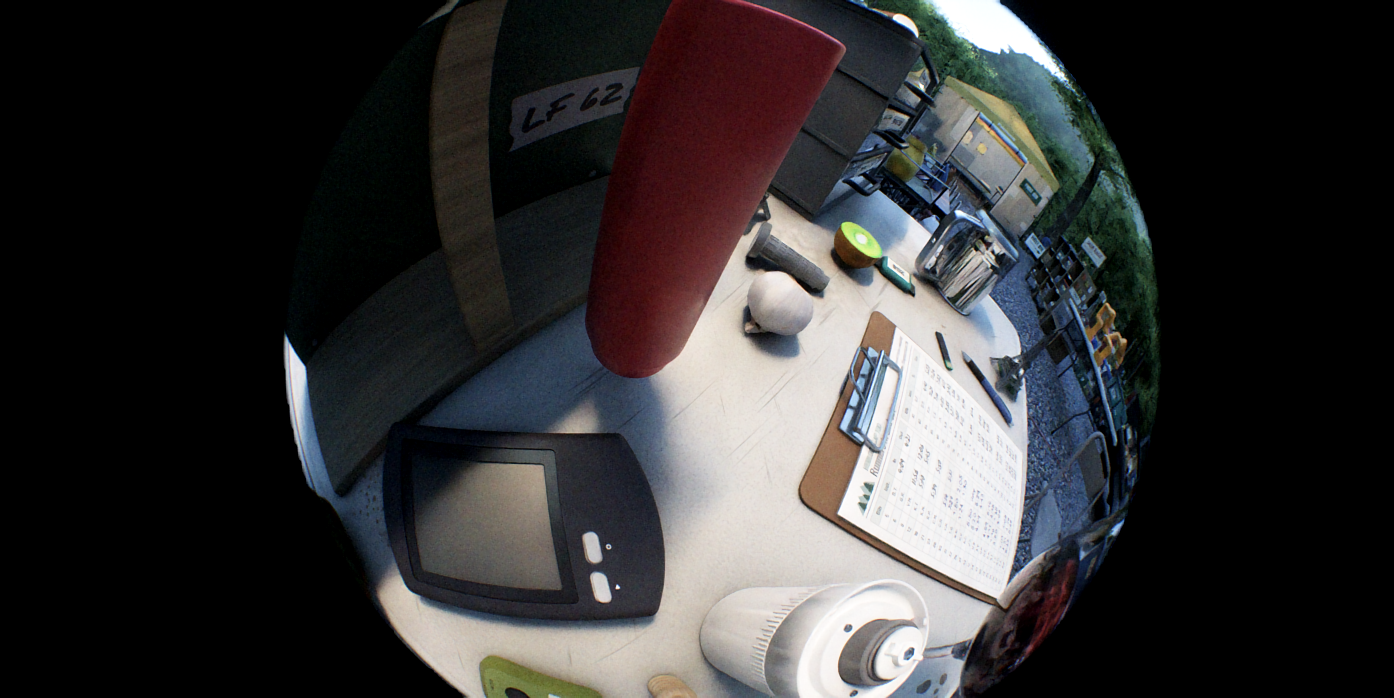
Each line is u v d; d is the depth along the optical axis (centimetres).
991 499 26.9
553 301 21.7
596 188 29.5
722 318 27.9
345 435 10.1
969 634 17.1
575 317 23.3
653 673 12.1
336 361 11.6
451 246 12.8
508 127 16.2
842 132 33.0
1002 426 35.7
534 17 9.1
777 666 8.0
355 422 11.1
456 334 17.6
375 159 8.2
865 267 37.3
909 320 38.4
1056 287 333.0
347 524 7.3
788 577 18.2
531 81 14.0
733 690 12.4
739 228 11.8
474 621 9.9
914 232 56.7
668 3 13.9
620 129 25.6
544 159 22.1
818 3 23.5
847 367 30.0
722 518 19.3
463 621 9.4
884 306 37.7
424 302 17.5
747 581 17.4
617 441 17.3
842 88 29.7
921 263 43.3
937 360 36.4
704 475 20.5
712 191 9.7
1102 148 251.2
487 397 17.9
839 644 8.0
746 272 32.0
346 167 5.9
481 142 11.1
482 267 15.1
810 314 26.0
